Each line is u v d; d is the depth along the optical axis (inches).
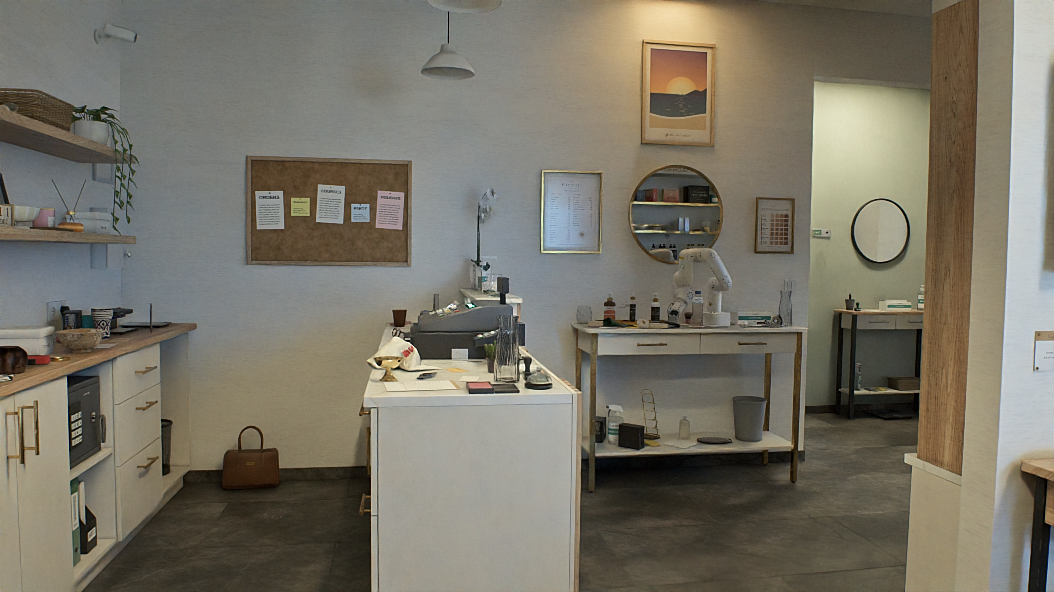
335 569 115.82
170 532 129.33
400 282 163.62
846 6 176.50
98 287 142.20
